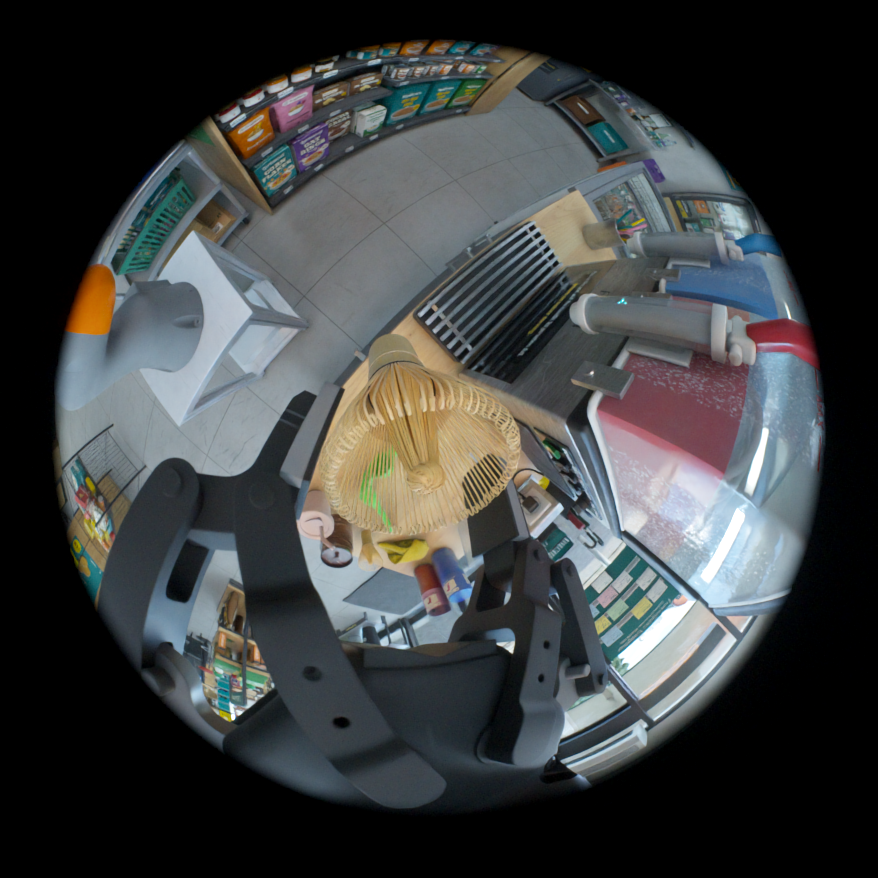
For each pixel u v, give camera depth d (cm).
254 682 71.3
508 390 31.6
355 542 57.2
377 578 190.9
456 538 68.9
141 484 81.4
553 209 40.2
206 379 41.3
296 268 92.6
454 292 42.5
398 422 7.9
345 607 197.6
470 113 60.9
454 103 45.9
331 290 104.5
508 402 32.7
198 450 102.4
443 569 61.1
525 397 28.4
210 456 107.3
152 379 30.8
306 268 94.7
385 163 78.3
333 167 69.9
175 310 24.1
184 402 38.3
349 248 98.1
